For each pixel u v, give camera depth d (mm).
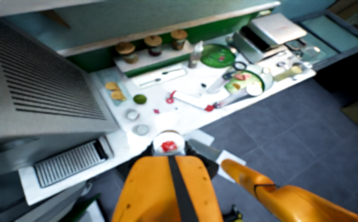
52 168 390
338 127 1572
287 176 1296
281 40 528
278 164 1334
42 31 359
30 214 531
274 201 251
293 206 230
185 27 553
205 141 1344
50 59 338
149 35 486
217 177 1233
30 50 284
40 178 378
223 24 658
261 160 1334
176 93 535
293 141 1447
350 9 1192
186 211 72
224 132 1413
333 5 1026
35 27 342
